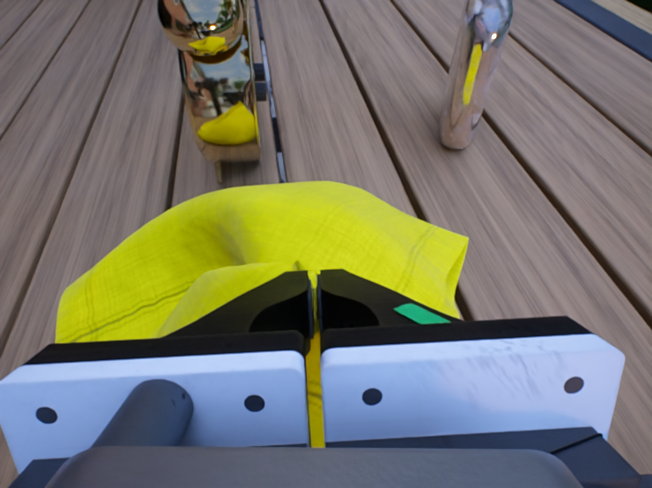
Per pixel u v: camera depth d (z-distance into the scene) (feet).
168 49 1.416
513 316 0.622
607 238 0.702
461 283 0.671
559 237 0.714
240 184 0.894
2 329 0.700
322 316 0.346
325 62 1.239
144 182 0.930
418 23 1.362
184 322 0.500
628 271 0.655
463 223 0.757
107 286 0.685
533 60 1.128
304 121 1.035
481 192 0.806
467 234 0.738
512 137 0.911
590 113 0.943
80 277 0.717
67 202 0.908
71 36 1.586
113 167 0.981
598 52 1.126
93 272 0.699
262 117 1.068
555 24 1.264
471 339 0.169
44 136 1.105
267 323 0.297
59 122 1.148
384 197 0.823
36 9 1.859
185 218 0.667
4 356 0.661
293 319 0.322
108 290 0.684
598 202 0.759
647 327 0.591
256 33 1.439
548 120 0.940
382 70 1.173
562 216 0.772
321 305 0.345
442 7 1.432
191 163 0.963
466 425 0.164
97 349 0.175
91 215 0.871
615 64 1.076
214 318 0.277
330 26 1.526
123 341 0.181
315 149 0.952
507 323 0.182
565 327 0.175
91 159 1.012
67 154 1.036
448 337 0.171
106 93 1.241
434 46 1.242
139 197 0.896
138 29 1.570
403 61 1.197
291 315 0.319
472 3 0.687
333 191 0.615
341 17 1.460
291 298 0.316
